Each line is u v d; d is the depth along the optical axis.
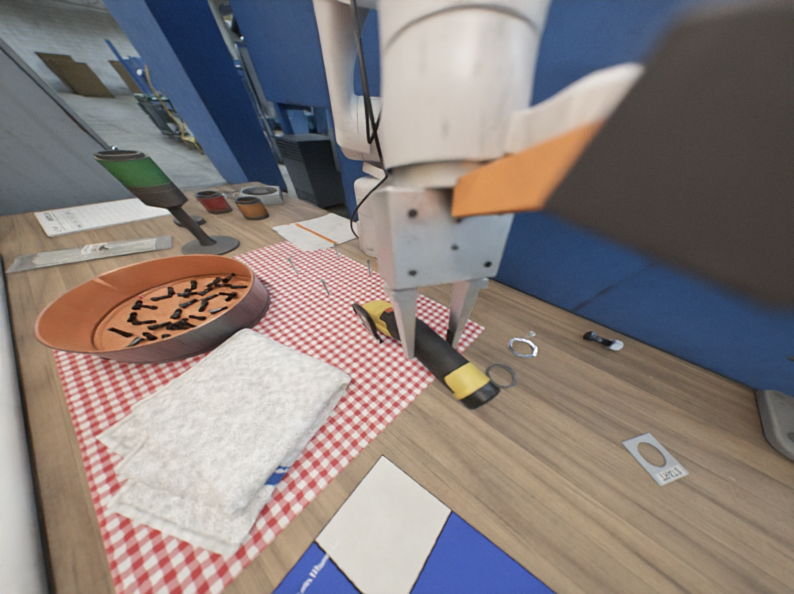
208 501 0.193
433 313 0.406
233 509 0.180
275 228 0.603
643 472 0.245
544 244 1.288
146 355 0.273
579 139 0.055
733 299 0.956
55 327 0.279
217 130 2.177
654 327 1.238
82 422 0.246
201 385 0.258
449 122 0.088
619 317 1.321
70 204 0.668
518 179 0.073
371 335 0.360
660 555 0.199
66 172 0.626
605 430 0.275
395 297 0.156
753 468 0.254
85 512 0.197
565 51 0.770
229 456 0.209
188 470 0.208
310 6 1.238
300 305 0.400
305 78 1.584
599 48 0.725
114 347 0.313
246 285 0.419
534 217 1.217
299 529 0.197
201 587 0.171
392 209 0.111
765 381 1.096
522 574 0.185
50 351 0.307
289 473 0.225
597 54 0.735
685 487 0.237
